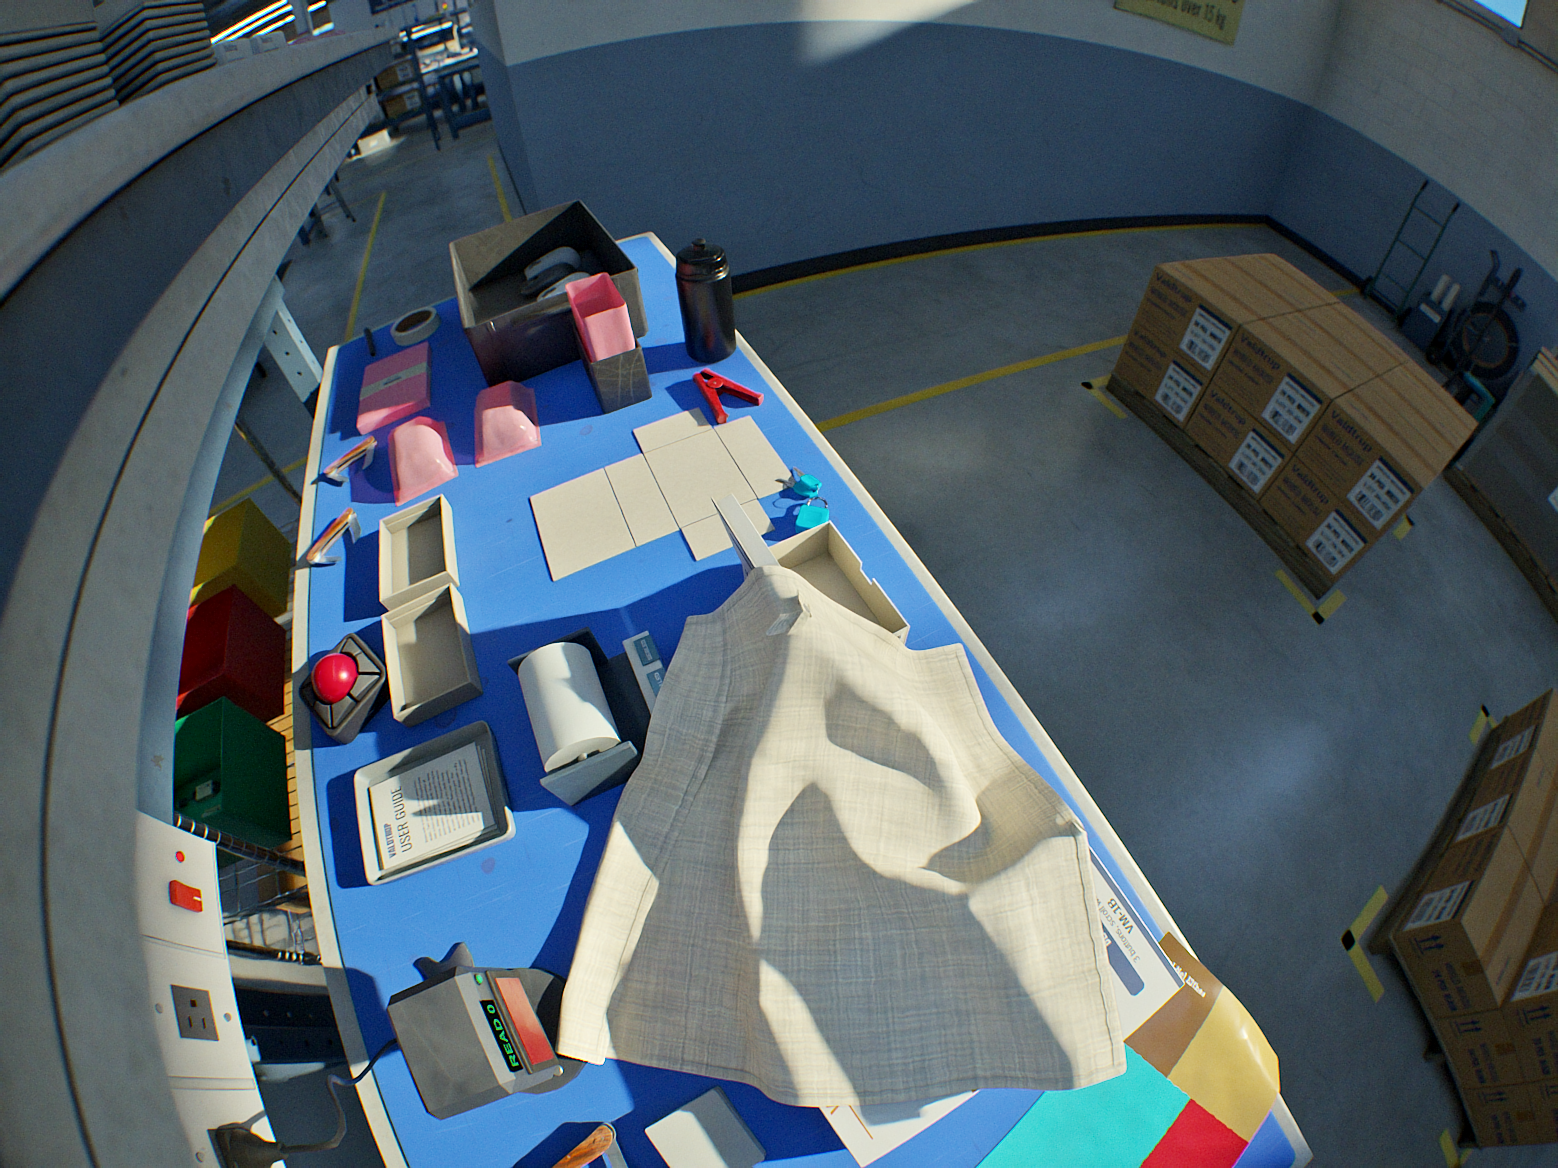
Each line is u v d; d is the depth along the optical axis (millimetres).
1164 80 2494
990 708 579
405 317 973
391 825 486
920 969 394
